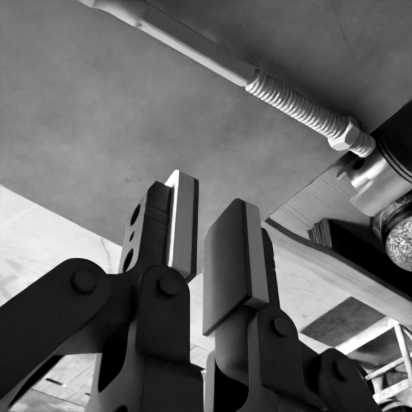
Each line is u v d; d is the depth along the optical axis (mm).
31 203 1746
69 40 236
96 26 231
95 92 255
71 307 89
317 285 1988
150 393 80
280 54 236
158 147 278
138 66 244
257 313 115
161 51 238
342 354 120
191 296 2080
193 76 247
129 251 122
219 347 123
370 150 256
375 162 438
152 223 122
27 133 276
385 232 508
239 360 116
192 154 280
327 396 112
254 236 134
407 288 564
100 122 268
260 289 121
